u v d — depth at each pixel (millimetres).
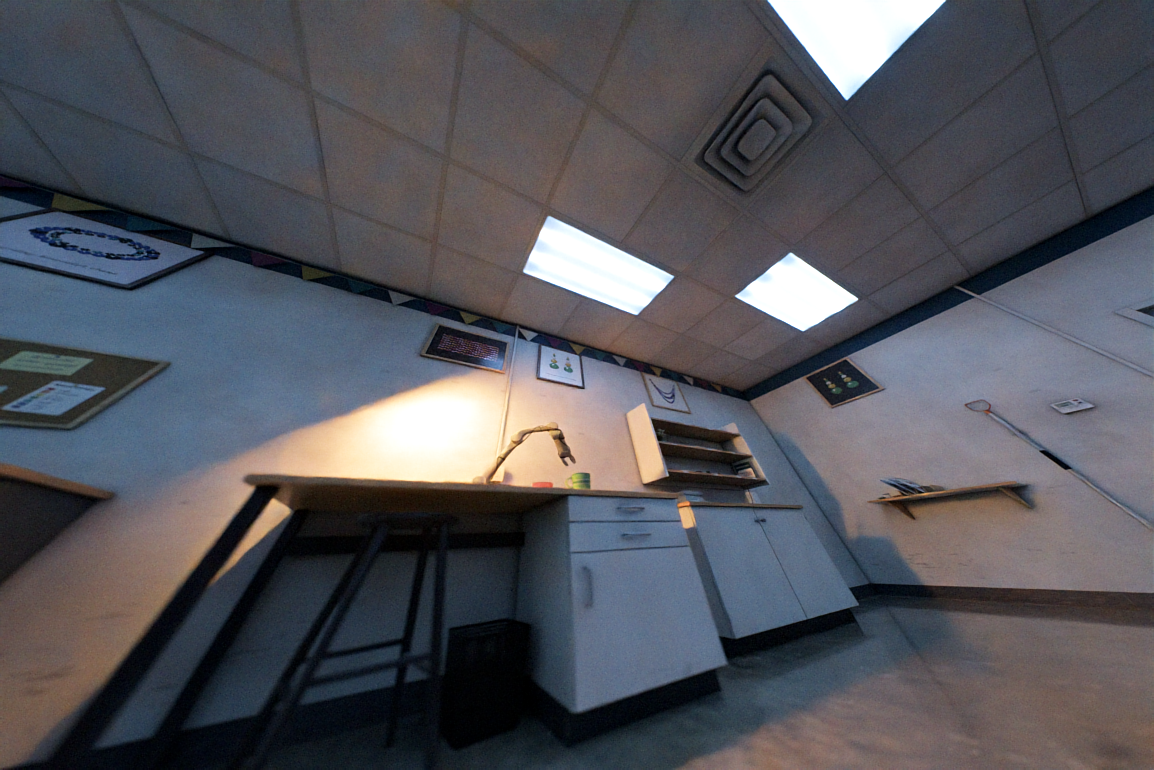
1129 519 1716
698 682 991
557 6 1191
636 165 1696
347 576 906
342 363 1717
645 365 3442
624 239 2092
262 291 1803
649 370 3401
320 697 914
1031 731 708
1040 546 1929
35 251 1382
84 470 1009
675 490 2248
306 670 623
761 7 1222
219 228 1878
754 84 1440
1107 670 977
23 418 1020
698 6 1210
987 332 2406
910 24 1288
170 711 760
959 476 2307
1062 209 2075
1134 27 1328
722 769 648
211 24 1184
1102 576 1733
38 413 1043
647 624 983
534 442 1954
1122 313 1920
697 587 1162
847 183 1845
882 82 1446
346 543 1140
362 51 1265
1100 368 1934
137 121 1422
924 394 2616
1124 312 1915
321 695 917
